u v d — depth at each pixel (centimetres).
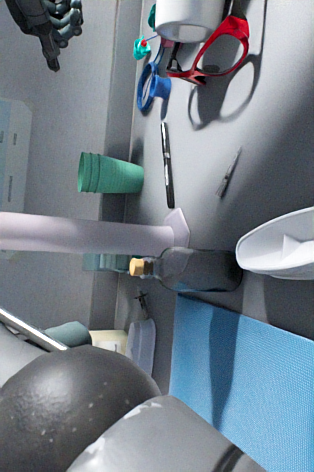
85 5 67.1
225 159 35.4
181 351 38.8
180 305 39.2
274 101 28.8
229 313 32.2
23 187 64.9
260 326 27.9
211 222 37.1
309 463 22.4
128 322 62.4
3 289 64.8
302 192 25.1
